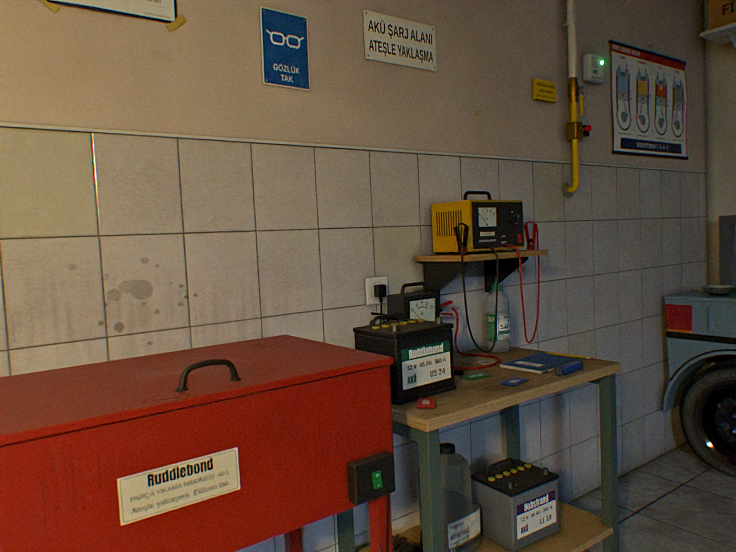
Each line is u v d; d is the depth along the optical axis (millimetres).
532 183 2276
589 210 2508
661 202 2871
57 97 1291
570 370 1654
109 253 1362
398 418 1377
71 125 1309
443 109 1986
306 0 1660
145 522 923
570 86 2333
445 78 1988
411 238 1912
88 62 1326
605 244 2586
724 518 2263
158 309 1432
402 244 1890
